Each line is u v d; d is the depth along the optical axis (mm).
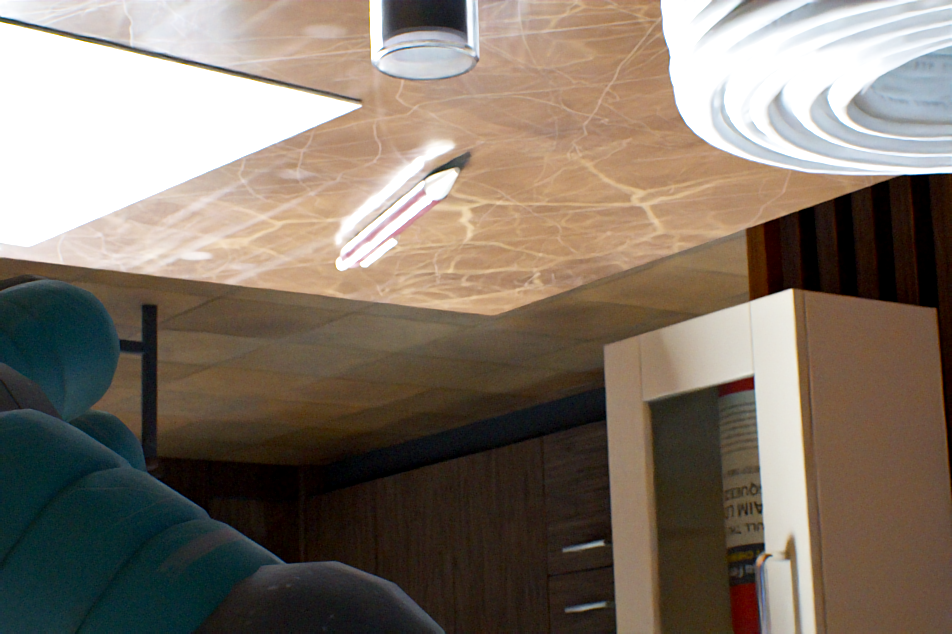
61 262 892
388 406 5717
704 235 881
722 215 851
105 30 629
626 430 2225
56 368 196
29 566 138
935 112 564
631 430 2218
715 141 574
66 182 775
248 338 4831
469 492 5876
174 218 831
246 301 4477
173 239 861
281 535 6580
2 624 138
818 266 2291
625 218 851
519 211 836
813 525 1994
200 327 4706
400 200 807
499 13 625
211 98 688
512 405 5760
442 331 4822
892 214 2209
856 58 503
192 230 849
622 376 2239
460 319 4707
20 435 144
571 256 908
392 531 6181
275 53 652
